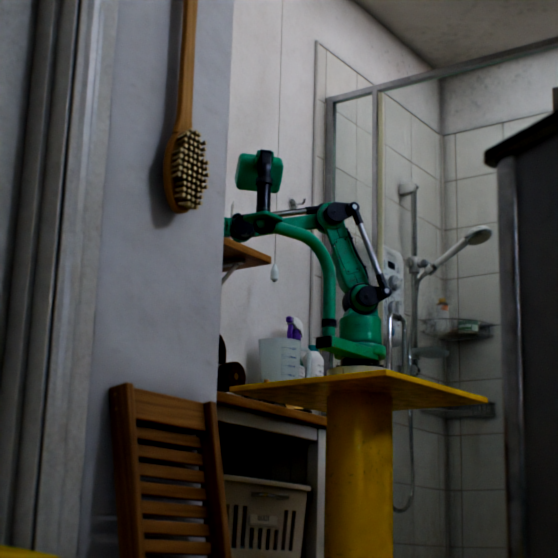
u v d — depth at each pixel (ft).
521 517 3.148
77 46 4.657
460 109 14.051
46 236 4.448
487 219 13.404
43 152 4.561
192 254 5.166
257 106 10.557
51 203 4.479
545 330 3.189
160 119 5.096
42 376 4.261
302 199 11.033
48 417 4.224
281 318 10.422
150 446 4.621
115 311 4.662
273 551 7.915
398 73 13.311
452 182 13.827
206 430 4.932
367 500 6.988
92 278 4.495
